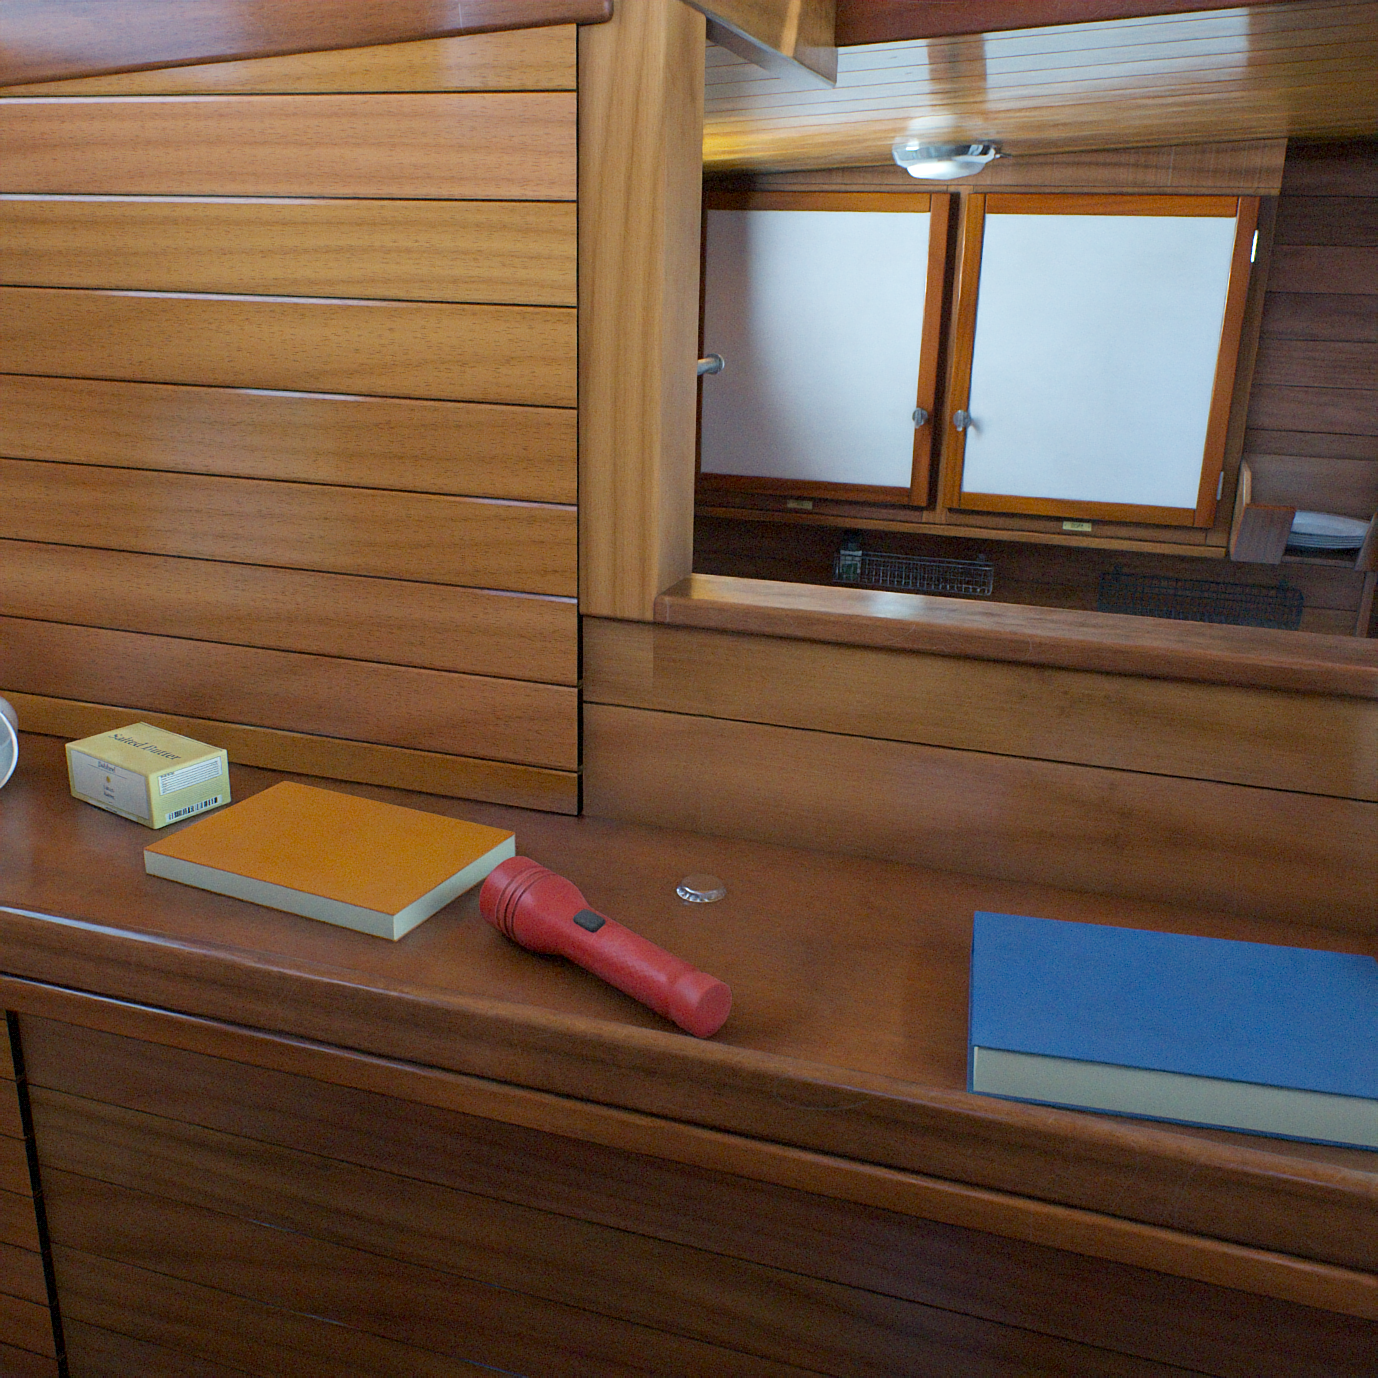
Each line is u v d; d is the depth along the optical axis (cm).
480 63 83.2
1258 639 83.2
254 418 95.3
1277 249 260.2
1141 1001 68.6
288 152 88.8
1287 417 268.0
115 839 91.0
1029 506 265.8
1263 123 211.4
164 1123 120.2
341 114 86.9
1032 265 253.6
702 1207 104.4
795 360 272.3
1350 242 256.1
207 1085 117.2
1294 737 80.8
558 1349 113.2
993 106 175.2
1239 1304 92.6
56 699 108.4
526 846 91.6
